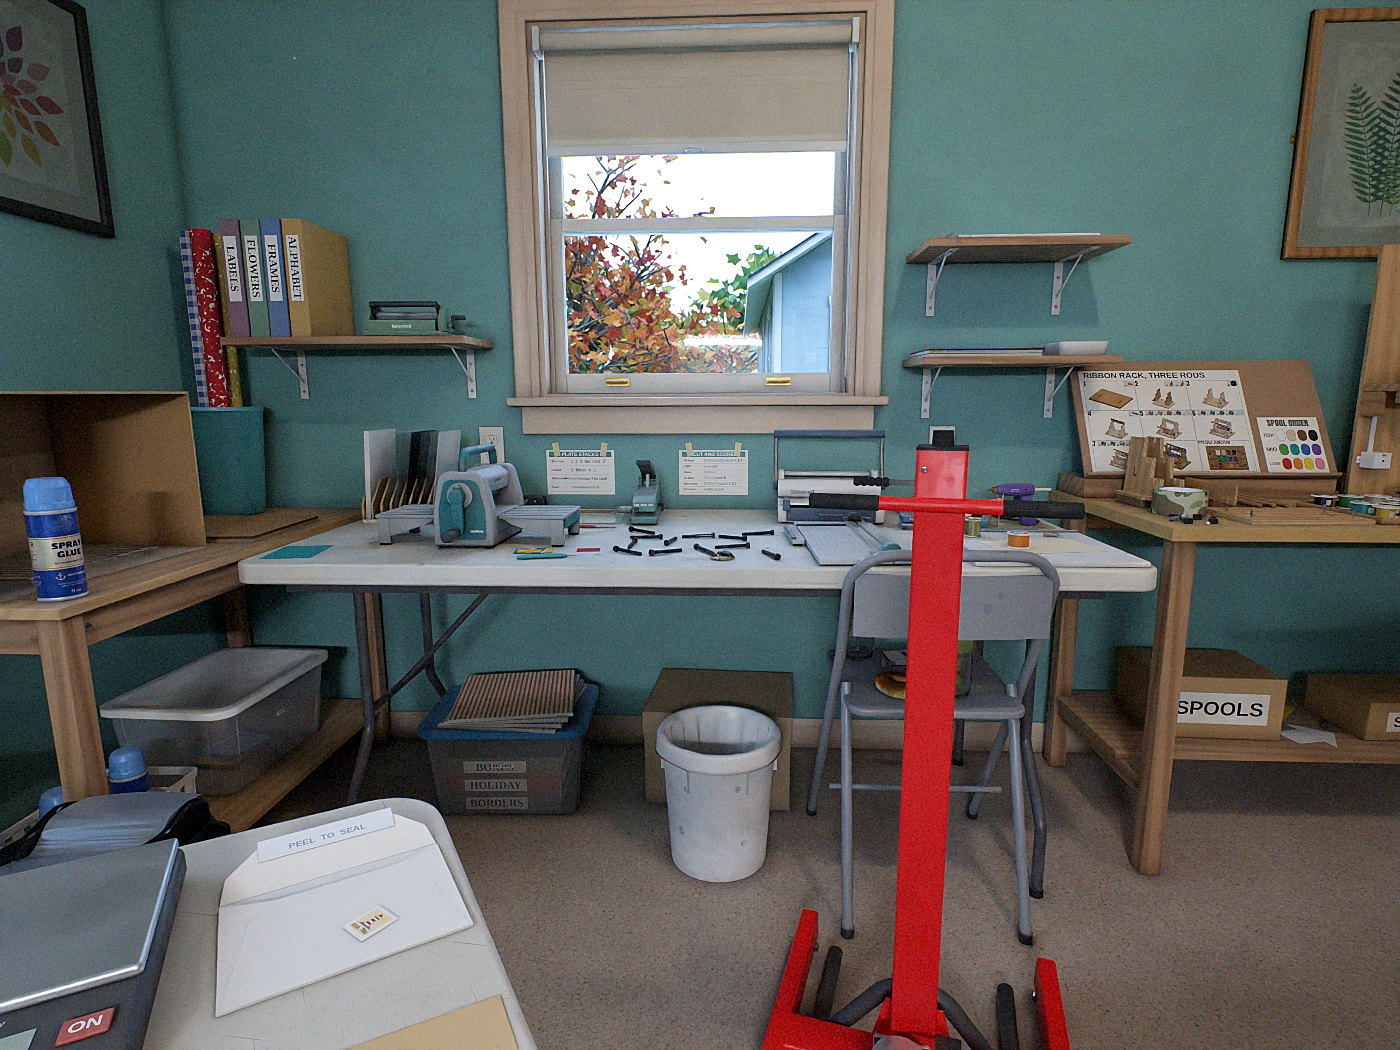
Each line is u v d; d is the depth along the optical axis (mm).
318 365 2219
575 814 1968
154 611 1431
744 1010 1341
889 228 2075
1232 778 2138
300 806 2012
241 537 1740
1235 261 2045
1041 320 2096
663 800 2017
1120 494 1900
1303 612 2200
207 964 477
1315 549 2167
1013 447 2160
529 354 2169
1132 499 1842
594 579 1491
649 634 2311
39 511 1216
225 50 2081
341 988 457
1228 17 1946
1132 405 2023
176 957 483
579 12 2010
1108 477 1969
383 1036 422
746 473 2210
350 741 2389
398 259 2155
